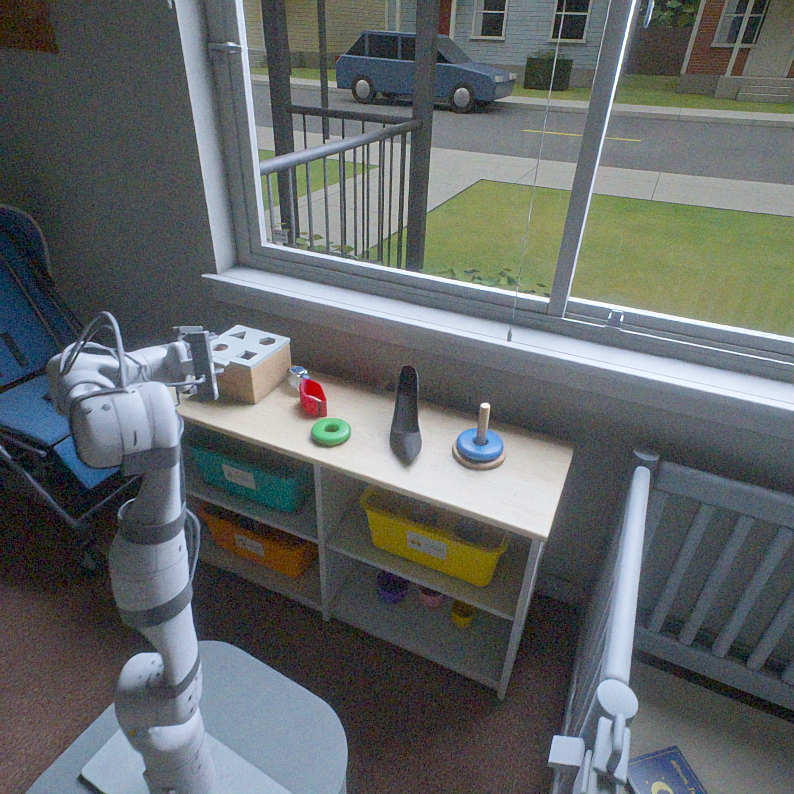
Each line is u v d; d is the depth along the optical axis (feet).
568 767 2.732
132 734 2.672
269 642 5.051
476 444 4.210
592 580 4.924
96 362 2.999
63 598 5.371
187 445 4.910
